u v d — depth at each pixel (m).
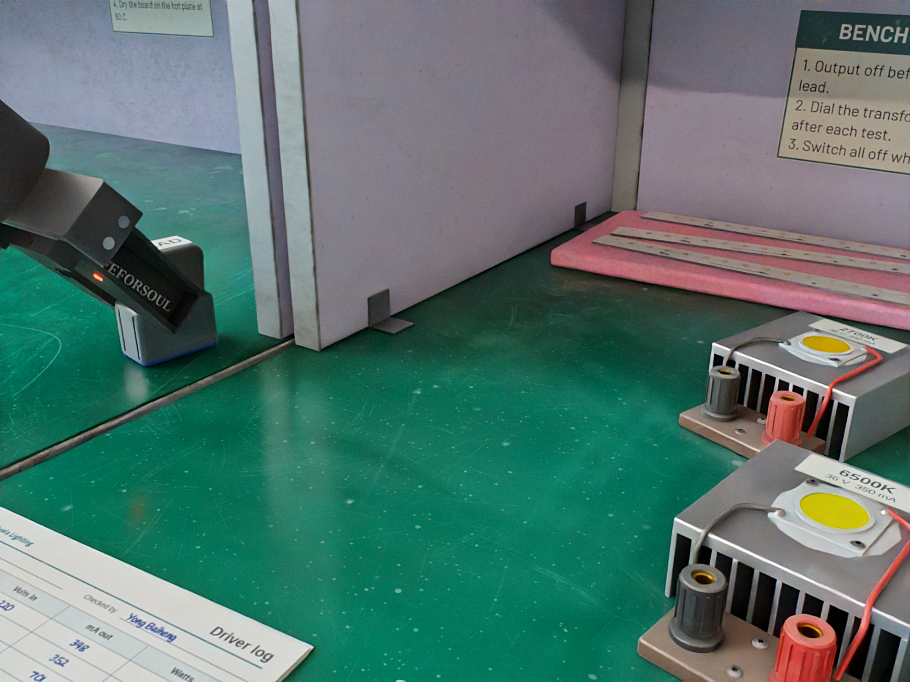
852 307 0.482
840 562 0.239
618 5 0.640
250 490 0.325
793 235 0.597
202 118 0.954
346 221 0.439
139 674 0.237
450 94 0.489
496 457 0.348
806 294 0.494
